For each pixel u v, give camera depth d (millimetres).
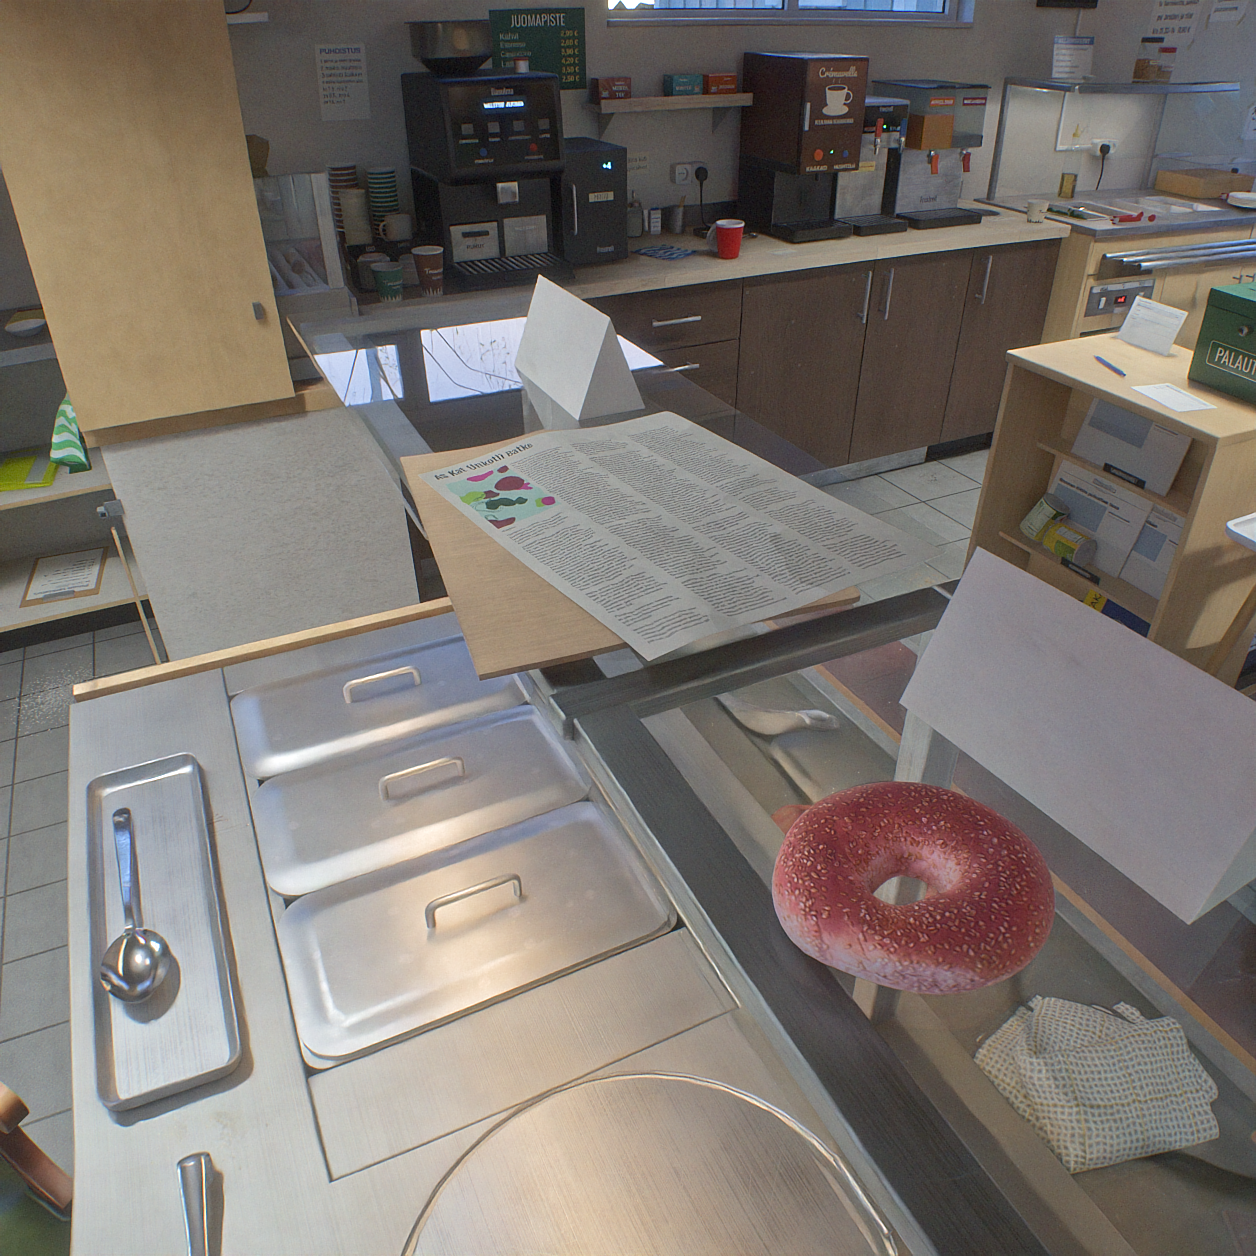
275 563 2169
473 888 829
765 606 506
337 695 1107
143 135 1611
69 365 1755
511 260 2844
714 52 3238
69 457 1964
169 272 1748
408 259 2776
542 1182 646
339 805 956
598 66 3103
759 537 574
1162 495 2157
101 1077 707
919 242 3245
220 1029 755
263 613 2218
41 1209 1030
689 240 3296
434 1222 623
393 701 1096
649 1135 673
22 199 1581
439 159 2619
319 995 774
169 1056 734
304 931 828
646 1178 648
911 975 308
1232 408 1938
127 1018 762
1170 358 2204
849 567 543
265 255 1805
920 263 3327
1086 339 2319
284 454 2055
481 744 1030
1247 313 1911
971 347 3624
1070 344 2285
